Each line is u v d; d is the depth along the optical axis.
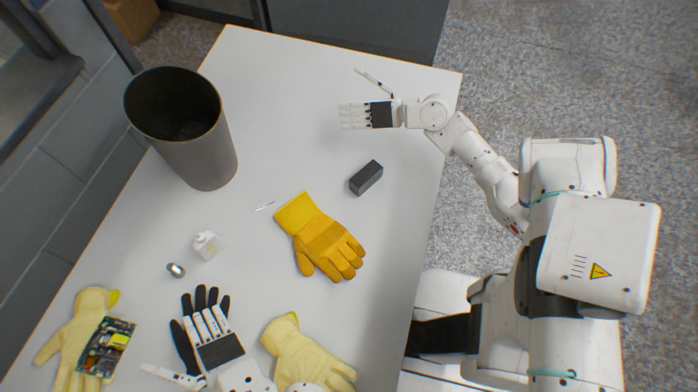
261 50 1.397
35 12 0.924
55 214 1.121
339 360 0.902
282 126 1.242
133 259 1.041
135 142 1.355
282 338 0.909
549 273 0.418
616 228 0.411
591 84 2.247
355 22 1.961
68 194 1.145
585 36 2.428
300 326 0.961
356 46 2.093
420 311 1.291
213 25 2.486
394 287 1.004
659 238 1.812
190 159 0.938
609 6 2.556
